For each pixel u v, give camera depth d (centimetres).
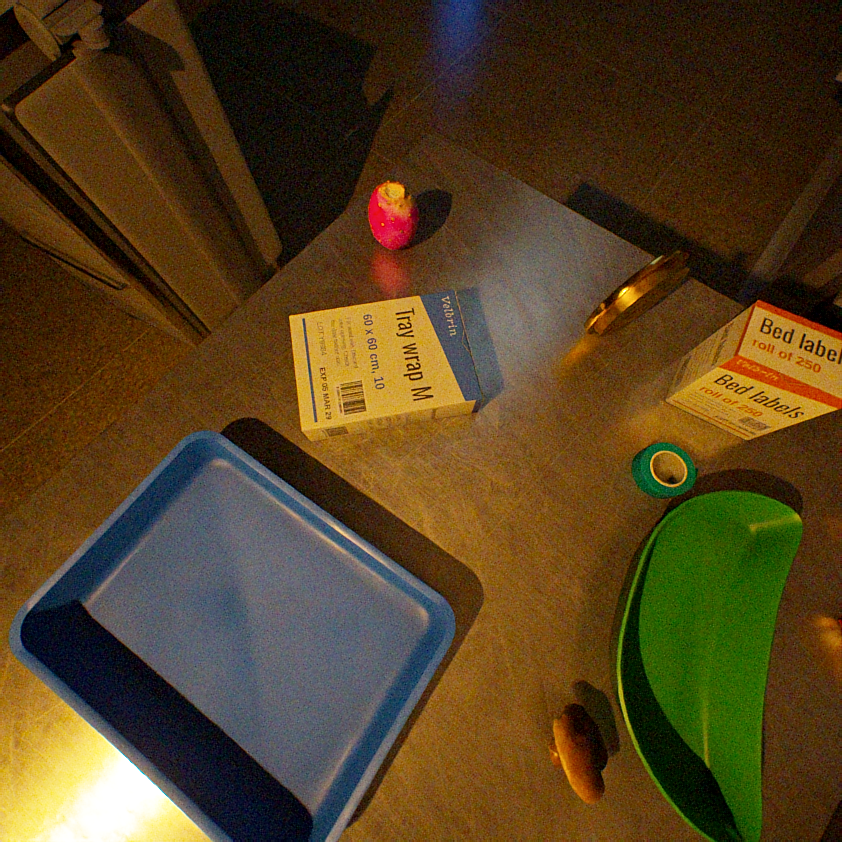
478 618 34.7
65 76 60.2
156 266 85.8
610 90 187.0
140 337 140.2
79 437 128.4
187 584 34.6
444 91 184.0
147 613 33.8
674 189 169.2
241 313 43.6
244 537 36.0
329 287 44.9
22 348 137.5
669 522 37.3
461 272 46.1
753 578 34.4
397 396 37.2
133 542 35.2
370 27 195.9
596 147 175.7
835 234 121.7
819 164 175.1
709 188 169.8
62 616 33.0
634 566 34.5
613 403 41.5
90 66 61.0
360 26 195.9
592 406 41.3
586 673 33.6
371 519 37.1
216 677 32.5
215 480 37.5
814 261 129.3
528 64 191.2
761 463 39.9
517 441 39.9
